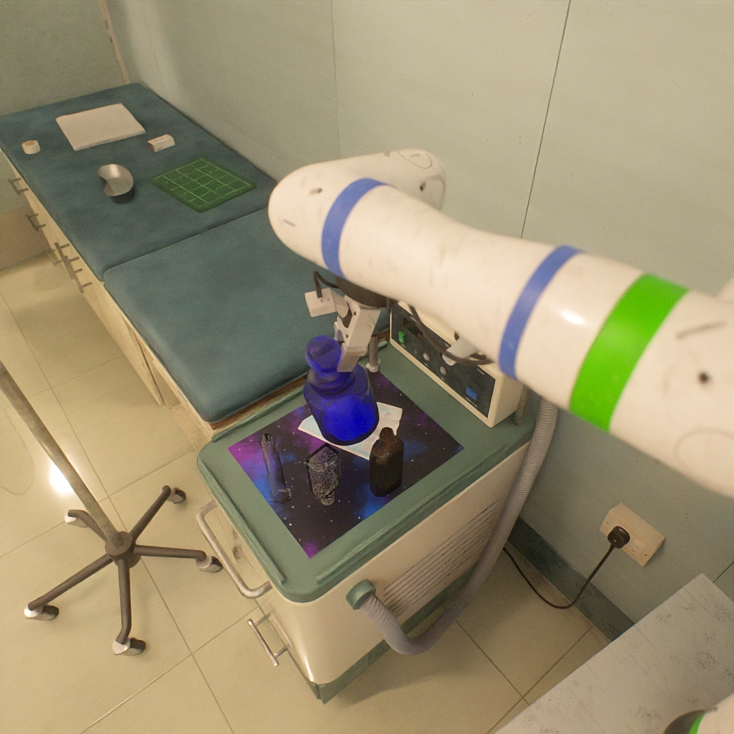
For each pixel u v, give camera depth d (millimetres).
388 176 620
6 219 2559
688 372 371
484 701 1402
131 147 1968
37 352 2287
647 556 1181
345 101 1355
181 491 1778
